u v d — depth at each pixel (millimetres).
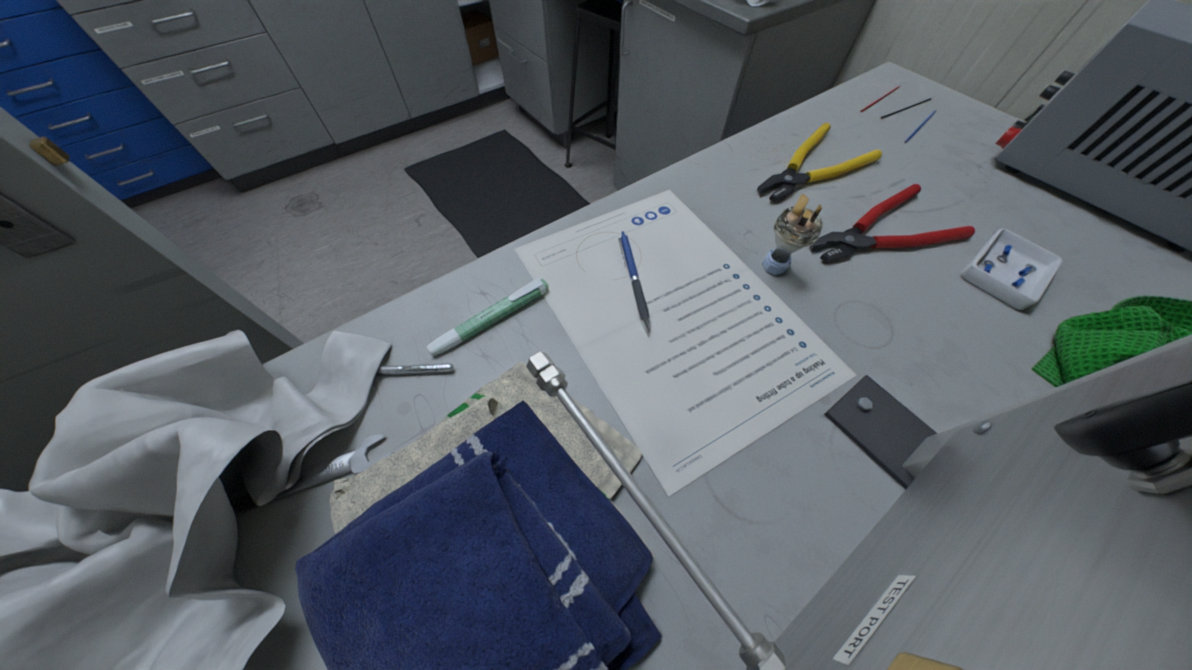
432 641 191
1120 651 84
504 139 2038
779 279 394
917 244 413
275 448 255
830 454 301
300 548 263
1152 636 82
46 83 1322
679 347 349
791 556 264
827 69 1197
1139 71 374
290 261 1587
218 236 1658
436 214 1745
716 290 384
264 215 1729
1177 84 361
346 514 243
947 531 170
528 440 262
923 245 423
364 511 236
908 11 1047
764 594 253
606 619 211
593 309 370
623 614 229
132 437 228
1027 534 134
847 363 344
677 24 1035
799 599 251
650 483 288
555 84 1715
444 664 188
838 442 306
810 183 476
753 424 312
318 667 230
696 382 331
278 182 1851
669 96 1188
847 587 192
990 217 449
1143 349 298
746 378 334
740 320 366
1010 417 217
